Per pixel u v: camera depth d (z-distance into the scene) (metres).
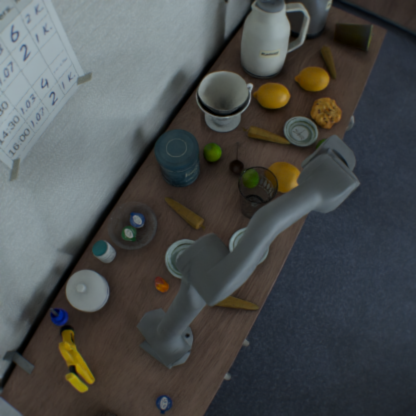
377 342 1.653
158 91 0.942
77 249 0.932
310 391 1.580
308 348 1.653
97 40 0.620
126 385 0.811
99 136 0.787
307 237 1.849
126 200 0.980
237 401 1.570
